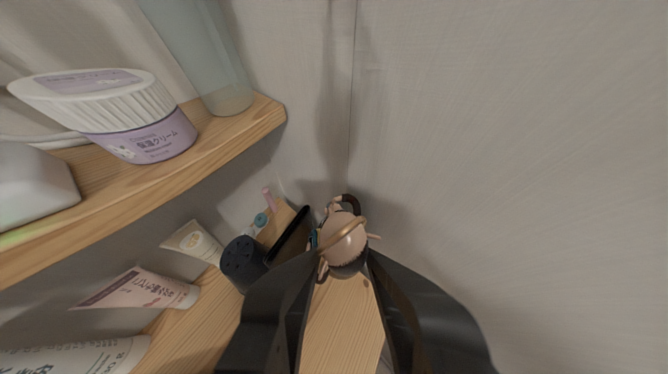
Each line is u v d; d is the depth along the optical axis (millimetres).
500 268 130
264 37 165
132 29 182
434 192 127
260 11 152
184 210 266
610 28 66
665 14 63
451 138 101
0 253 110
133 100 123
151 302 254
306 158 241
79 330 247
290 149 262
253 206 374
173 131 142
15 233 115
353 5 99
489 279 142
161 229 255
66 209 122
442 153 108
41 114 172
